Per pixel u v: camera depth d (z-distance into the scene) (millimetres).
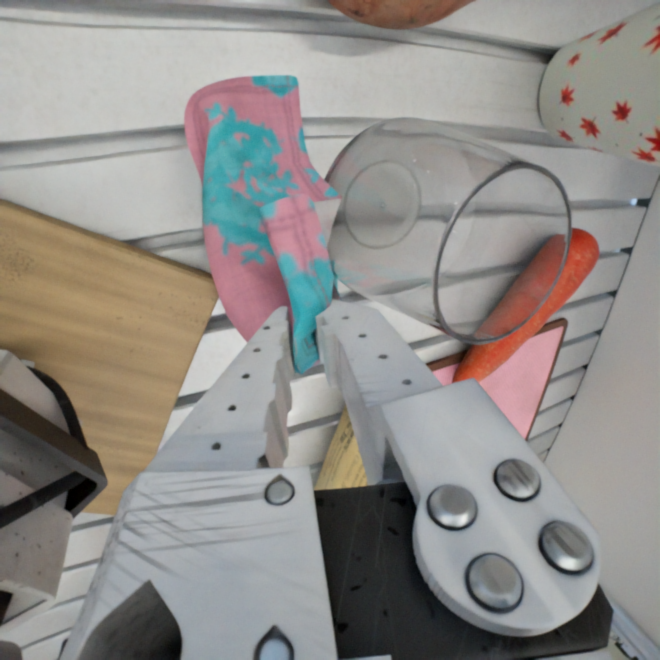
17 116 123
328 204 122
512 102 200
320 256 99
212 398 76
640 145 161
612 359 368
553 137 238
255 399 75
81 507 118
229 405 74
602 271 320
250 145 149
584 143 196
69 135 133
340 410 271
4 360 119
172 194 161
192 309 180
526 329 255
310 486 50
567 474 451
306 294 97
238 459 62
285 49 147
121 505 52
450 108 189
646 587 364
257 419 70
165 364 188
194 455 63
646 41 143
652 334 321
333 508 51
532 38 184
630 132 160
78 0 119
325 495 53
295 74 154
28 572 86
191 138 151
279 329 97
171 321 179
